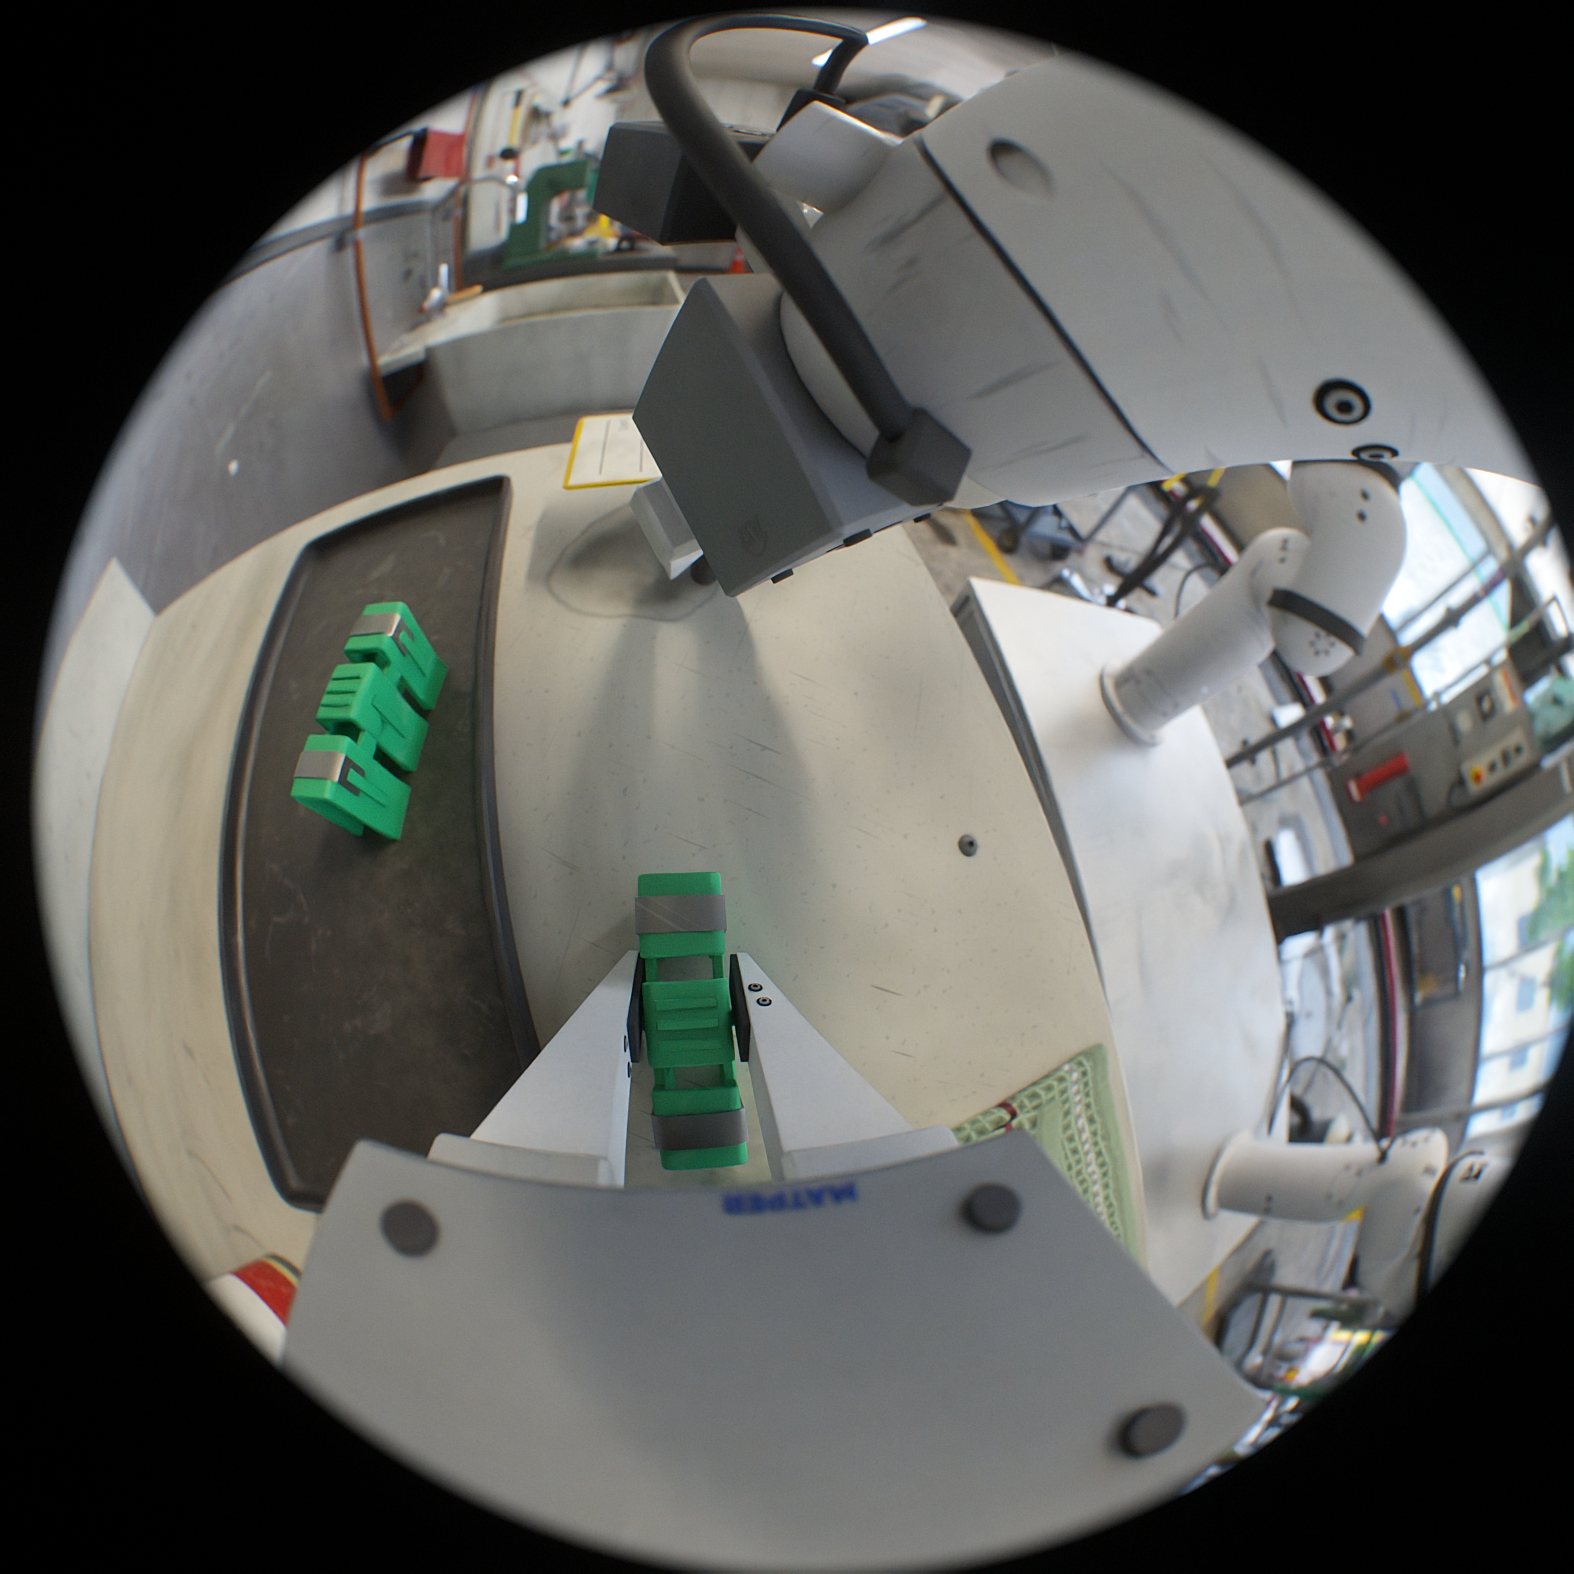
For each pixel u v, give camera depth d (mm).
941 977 163
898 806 185
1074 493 62
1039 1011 167
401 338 319
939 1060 151
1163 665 422
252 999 79
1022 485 61
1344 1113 1289
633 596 191
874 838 177
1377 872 930
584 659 174
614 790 158
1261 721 2177
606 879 147
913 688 209
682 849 157
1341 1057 1426
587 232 749
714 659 189
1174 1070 342
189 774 90
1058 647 510
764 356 56
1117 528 2490
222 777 101
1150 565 859
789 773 178
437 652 153
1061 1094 145
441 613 160
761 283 52
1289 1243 864
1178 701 428
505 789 147
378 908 115
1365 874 986
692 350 61
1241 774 1839
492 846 128
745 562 97
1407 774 816
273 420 161
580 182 346
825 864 168
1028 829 197
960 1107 145
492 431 528
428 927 119
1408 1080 1746
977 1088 149
